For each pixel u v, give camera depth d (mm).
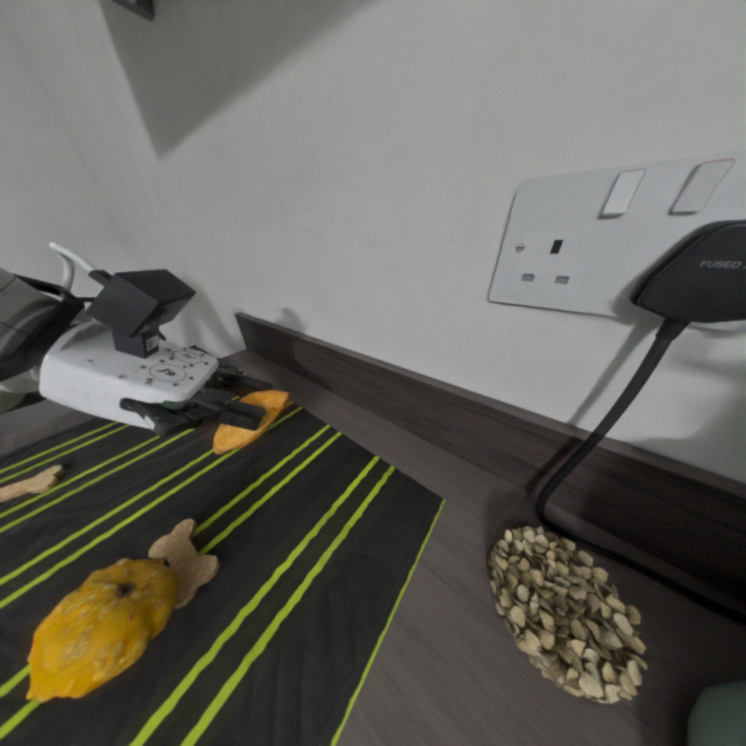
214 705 138
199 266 597
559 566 171
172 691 142
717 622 165
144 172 556
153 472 278
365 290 291
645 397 171
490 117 158
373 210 239
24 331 171
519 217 164
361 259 274
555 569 171
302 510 236
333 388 409
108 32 395
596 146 136
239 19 239
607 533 215
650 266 137
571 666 137
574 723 131
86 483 266
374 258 263
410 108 183
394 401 322
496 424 238
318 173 260
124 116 494
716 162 108
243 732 130
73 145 844
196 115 347
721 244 108
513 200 169
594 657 137
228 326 657
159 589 147
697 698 130
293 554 203
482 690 141
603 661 137
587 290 159
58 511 239
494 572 172
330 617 169
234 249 449
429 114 177
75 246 921
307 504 242
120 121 516
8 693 142
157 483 265
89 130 668
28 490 252
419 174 199
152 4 305
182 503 244
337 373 380
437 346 262
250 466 284
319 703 138
